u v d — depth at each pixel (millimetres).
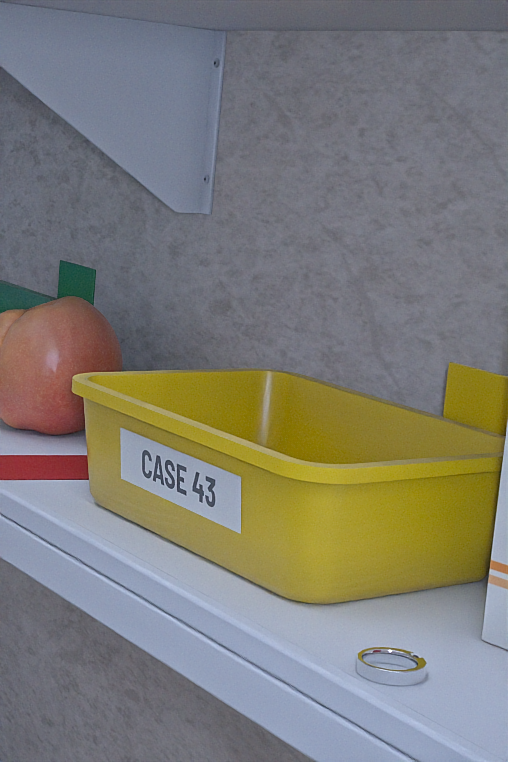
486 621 562
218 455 612
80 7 833
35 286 1142
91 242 1069
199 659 544
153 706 1015
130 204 1024
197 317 959
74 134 1086
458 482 607
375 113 810
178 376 741
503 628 556
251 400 769
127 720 1044
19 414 834
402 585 606
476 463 603
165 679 1002
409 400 794
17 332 820
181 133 930
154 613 569
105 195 1051
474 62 747
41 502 705
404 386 797
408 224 791
